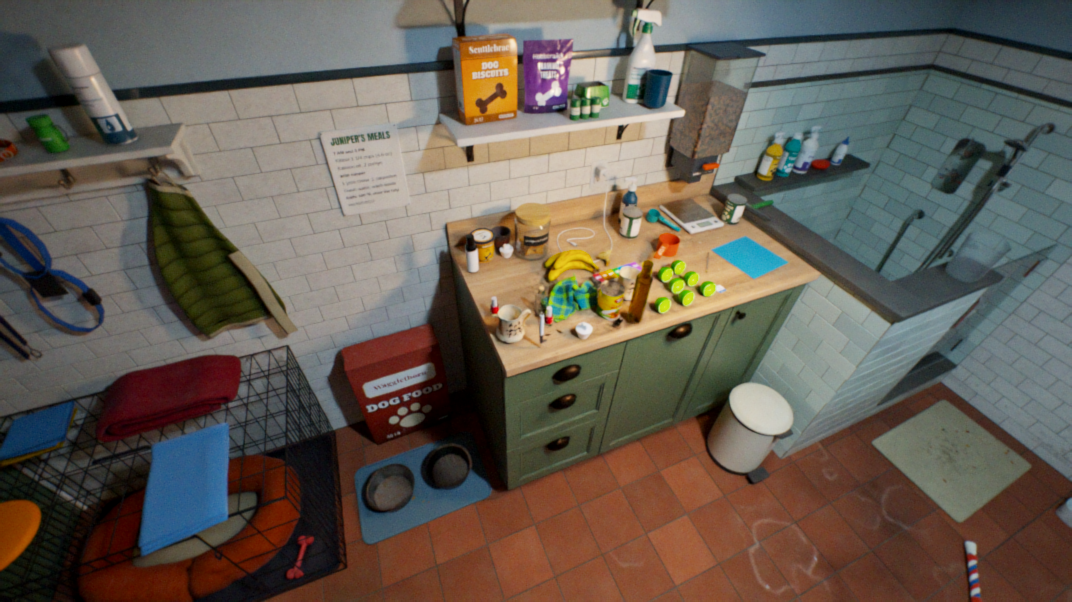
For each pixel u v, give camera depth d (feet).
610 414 5.473
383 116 4.129
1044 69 5.591
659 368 5.255
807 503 6.013
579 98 4.435
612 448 6.200
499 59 3.822
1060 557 5.508
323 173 4.245
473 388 6.550
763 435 5.569
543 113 4.367
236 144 3.800
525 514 5.832
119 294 4.204
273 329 5.145
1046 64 5.563
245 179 4.005
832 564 5.436
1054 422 6.333
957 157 6.567
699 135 5.050
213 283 4.270
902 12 5.793
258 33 3.378
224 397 4.545
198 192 3.919
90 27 2.987
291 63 3.585
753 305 5.134
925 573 5.366
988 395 7.043
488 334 4.286
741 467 6.159
